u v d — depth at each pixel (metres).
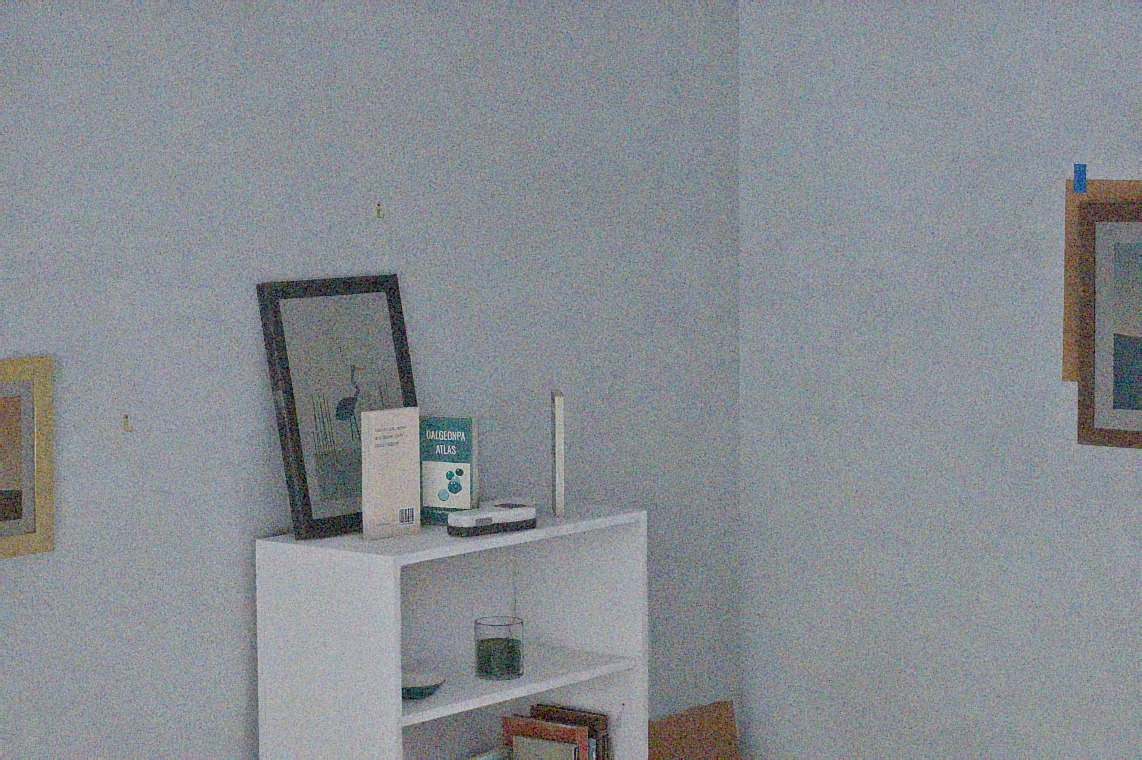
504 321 4.638
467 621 4.548
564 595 4.572
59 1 3.842
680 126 5.001
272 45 4.174
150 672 4.043
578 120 4.767
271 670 4.169
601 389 4.857
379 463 4.152
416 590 4.444
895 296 4.953
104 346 3.940
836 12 4.989
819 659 5.119
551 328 4.738
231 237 4.127
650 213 4.943
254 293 4.171
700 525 5.114
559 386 4.764
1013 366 4.807
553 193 4.723
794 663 5.157
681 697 5.095
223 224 4.113
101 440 3.945
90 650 3.949
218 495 4.134
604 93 4.820
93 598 3.949
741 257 5.165
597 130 4.810
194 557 4.101
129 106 3.954
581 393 4.813
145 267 3.994
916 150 4.902
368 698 4.041
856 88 4.973
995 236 4.811
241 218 4.141
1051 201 4.735
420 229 4.460
